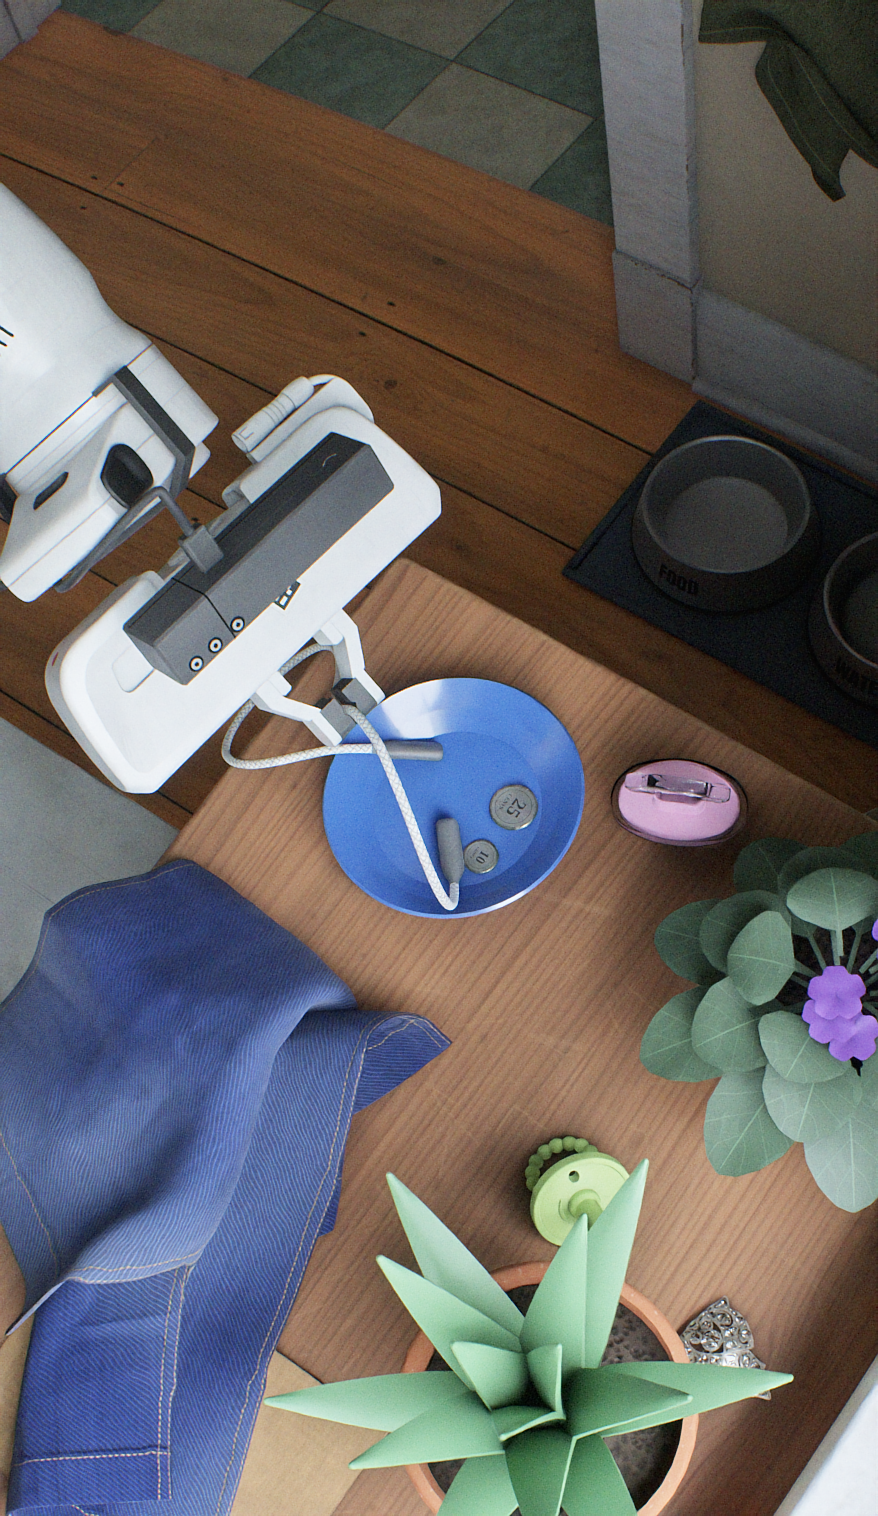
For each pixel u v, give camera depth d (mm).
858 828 864
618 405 1891
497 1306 660
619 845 868
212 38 2123
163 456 698
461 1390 661
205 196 2030
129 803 1046
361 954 859
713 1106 752
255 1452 787
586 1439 664
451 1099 835
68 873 1035
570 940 855
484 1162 825
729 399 1869
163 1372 784
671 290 1752
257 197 2023
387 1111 835
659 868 863
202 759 1791
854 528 1823
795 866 760
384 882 854
